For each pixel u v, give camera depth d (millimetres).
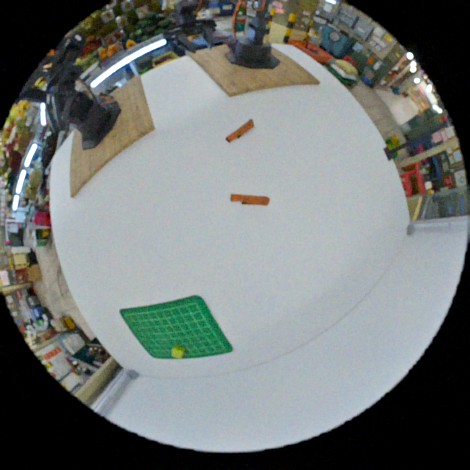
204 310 279
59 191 309
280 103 324
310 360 197
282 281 287
